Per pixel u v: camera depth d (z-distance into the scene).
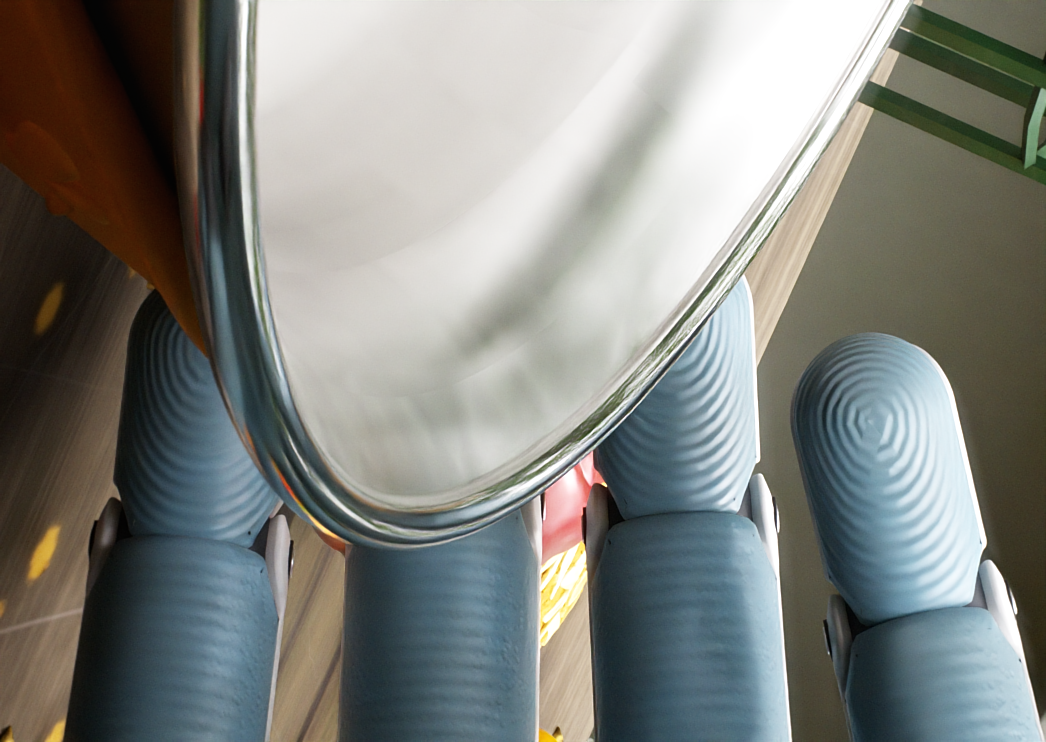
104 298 0.208
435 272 0.153
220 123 0.086
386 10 0.173
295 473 0.109
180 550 0.193
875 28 0.190
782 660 0.194
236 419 0.103
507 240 0.161
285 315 0.126
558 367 0.158
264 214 0.145
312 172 0.155
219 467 0.194
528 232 0.163
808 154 0.185
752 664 0.191
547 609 0.343
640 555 0.193
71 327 0.204
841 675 0.184
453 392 0.145
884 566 0.179
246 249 0.092
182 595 0.191
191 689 0.188
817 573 1.218
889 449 0.178
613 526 0.196
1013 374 1.310
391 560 0.198
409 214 0.157
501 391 0.151
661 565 0.192
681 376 0.192
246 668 0.192
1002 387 1.304
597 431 0.158
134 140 0.104
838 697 1.176
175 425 0.194
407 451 0.134
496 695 0.195
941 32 0.342
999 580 0.183
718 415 0.194
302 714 0.314
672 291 0.172
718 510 0.195
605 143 0.173
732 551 0.193
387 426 0.133
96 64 0.101
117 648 0.190
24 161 0.110
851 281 1.339
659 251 0.172
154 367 0.194
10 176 0.184
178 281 0.109
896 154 1.401
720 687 0.188
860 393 0.178
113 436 0.222
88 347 0.209
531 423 0.153
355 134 0.162
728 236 0.178
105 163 0.104
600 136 0.173
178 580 0.192
